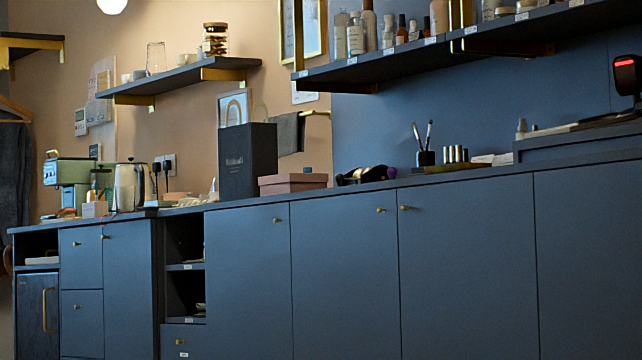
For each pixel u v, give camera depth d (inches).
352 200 149.33
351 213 149.46
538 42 150.71
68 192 232.92
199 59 210.96
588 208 119.45
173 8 228.44
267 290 163.87
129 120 241.92
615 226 116.76
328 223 153.17
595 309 118.61
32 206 279.07
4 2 291.29
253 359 166.40
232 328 170.72
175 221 190.26
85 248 208.02
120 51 245.30
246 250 168.08
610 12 134.53
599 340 118.17
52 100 271.01
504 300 128.46
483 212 131.11
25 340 227.99
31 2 280.76
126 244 196.17
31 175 279.70
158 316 189.46
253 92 206.47
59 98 268.10
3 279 287.10
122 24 244.74
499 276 129.09
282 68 199.68
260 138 172.43
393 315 142.89
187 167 223.70
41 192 275.18
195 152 221.48
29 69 281.26
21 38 263.01
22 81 284.40
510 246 127.85
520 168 126.69
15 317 231.79
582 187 120.09
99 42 252.83
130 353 194.68
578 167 120.53
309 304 156.21
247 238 167.91
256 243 166.12
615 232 116.75
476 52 149.65
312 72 169.94
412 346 140.13
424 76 170.33
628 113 134.01
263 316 164.57
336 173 186.25
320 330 154.27
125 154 243.11
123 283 196.85
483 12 155.74
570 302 121.17
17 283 231.27
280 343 161.30
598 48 145.44
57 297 216.98
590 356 119.05
